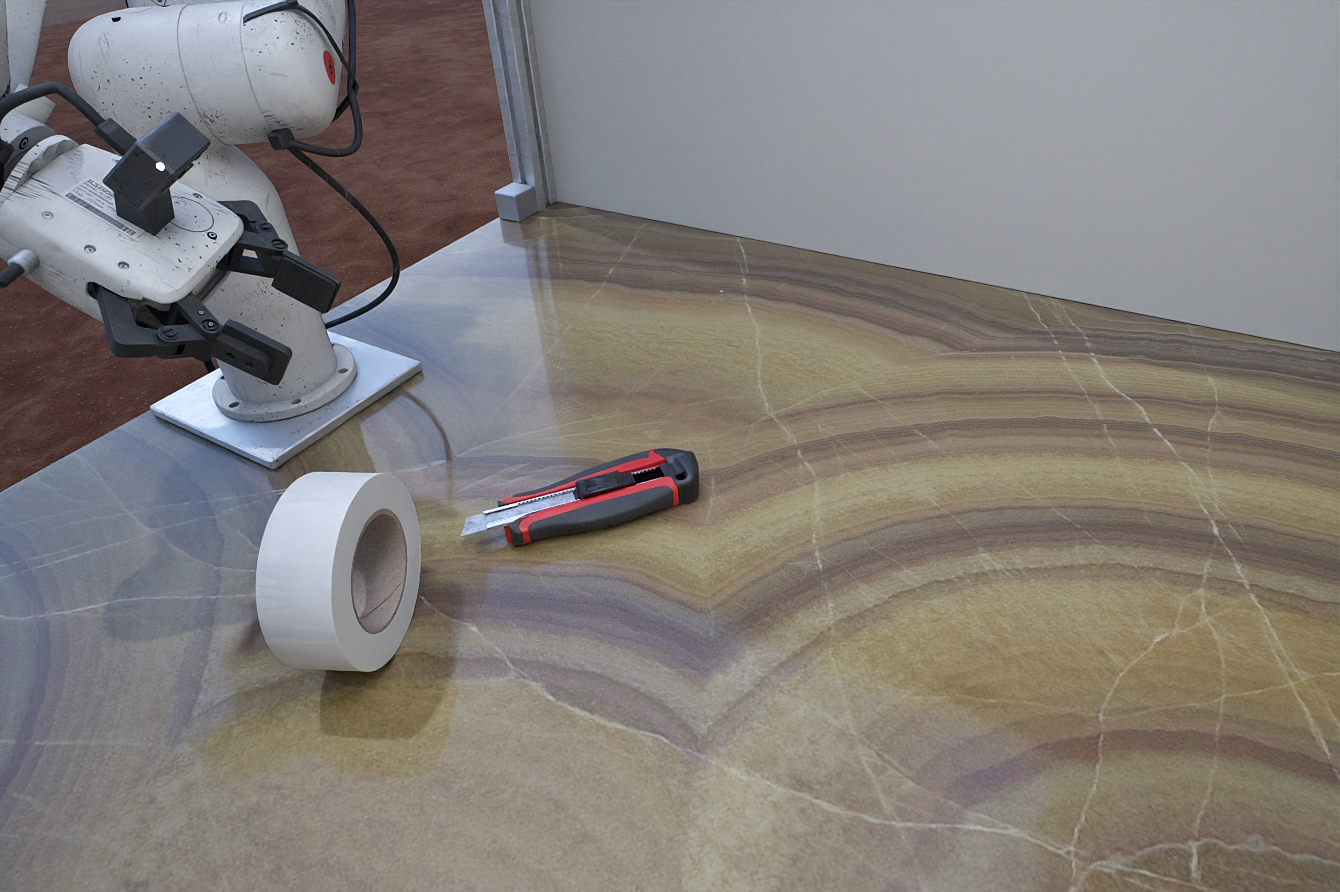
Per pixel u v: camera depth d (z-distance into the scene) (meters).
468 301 0.904
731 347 0.799
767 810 0.430
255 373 0.506
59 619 0.562
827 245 0.947
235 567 0.593
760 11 0.840
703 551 0.582
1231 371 0.724
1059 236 0.809
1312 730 0.450
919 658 0.501
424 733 0.477
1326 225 0.692
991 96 0.772
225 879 0.416
